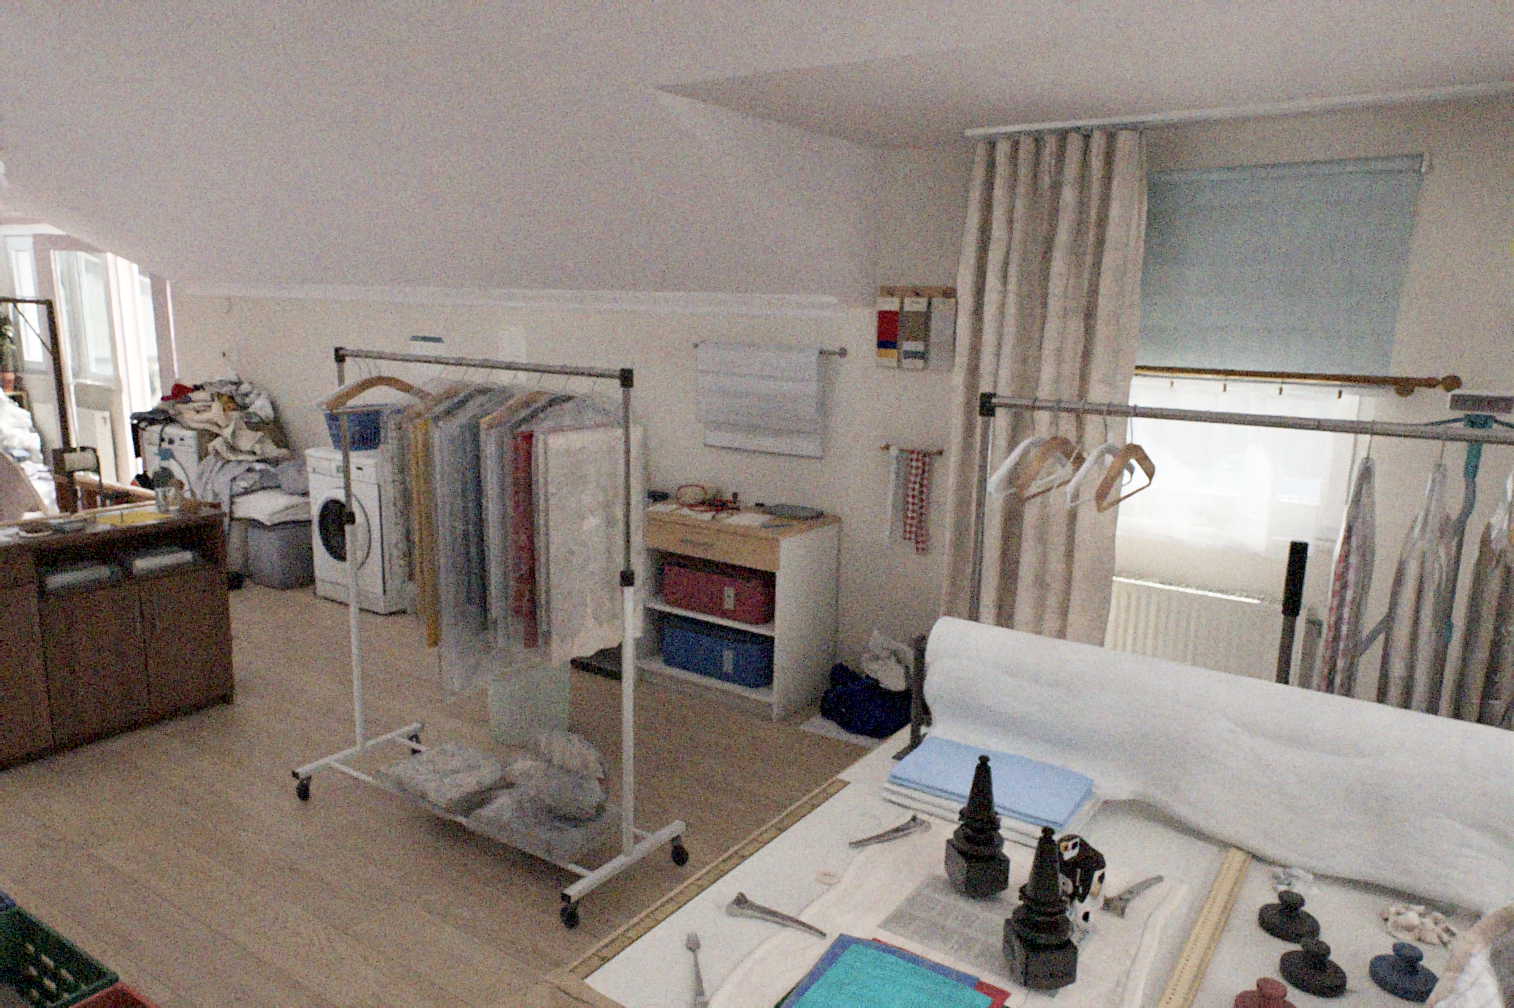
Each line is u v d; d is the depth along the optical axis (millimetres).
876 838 1602
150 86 3964
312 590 6097
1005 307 3638
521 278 5108
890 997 1235
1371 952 1372
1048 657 1730
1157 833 1657
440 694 4558
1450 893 1435
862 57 2627
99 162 5017
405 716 4317
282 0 3087
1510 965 1175
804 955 1326
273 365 6821
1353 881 1538
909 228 4167
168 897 3029
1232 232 3499
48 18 3623
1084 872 1360
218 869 3173
